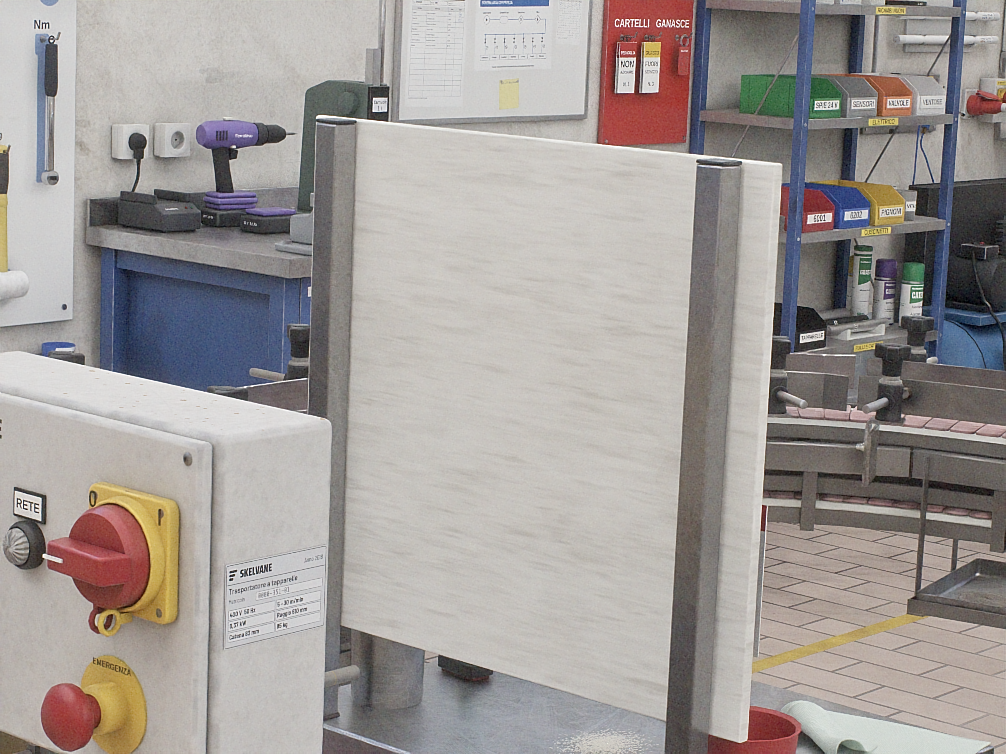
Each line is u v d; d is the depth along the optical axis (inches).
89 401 57.49
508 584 78.93
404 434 81.37
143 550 54.29
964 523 135.04
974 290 298.36
